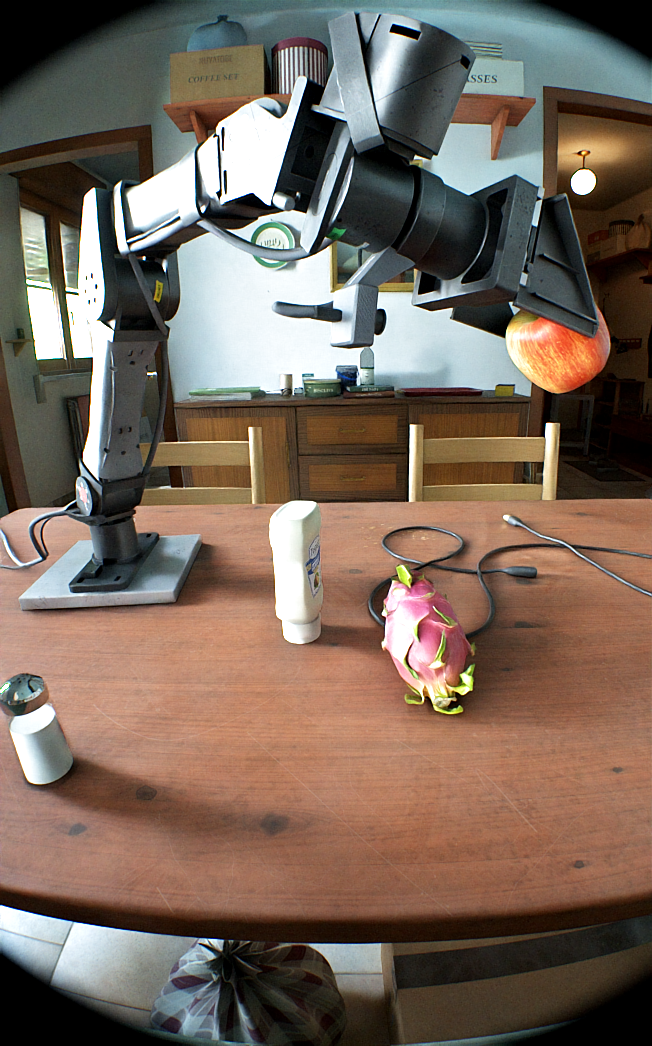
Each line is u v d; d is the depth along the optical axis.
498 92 1.836
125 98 2.051
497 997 0.538
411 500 1.175
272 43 1.977
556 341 0.343
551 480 1.162
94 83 2.016
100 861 0.275
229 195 0.319
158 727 0.393
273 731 0.390
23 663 0.474
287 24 1.943
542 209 0.294
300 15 1.926
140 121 2.093
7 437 2.646
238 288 2.363
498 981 0.559
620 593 0.599
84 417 3.679
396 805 0.320
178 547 0.728
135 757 0.361
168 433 2.598
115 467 0.580
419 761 0.357
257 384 2.517
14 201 2.835
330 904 0.255
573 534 0.801
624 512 0.906
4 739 0.371
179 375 2.504
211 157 0.318
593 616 0.549
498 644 0.502
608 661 0.466
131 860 0.278
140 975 0.752
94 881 0.262
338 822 0.308
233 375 2.503
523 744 0.369
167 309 0.496
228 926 0.250
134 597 0.592
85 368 4.066
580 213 5.203
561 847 0.282
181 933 0.254
